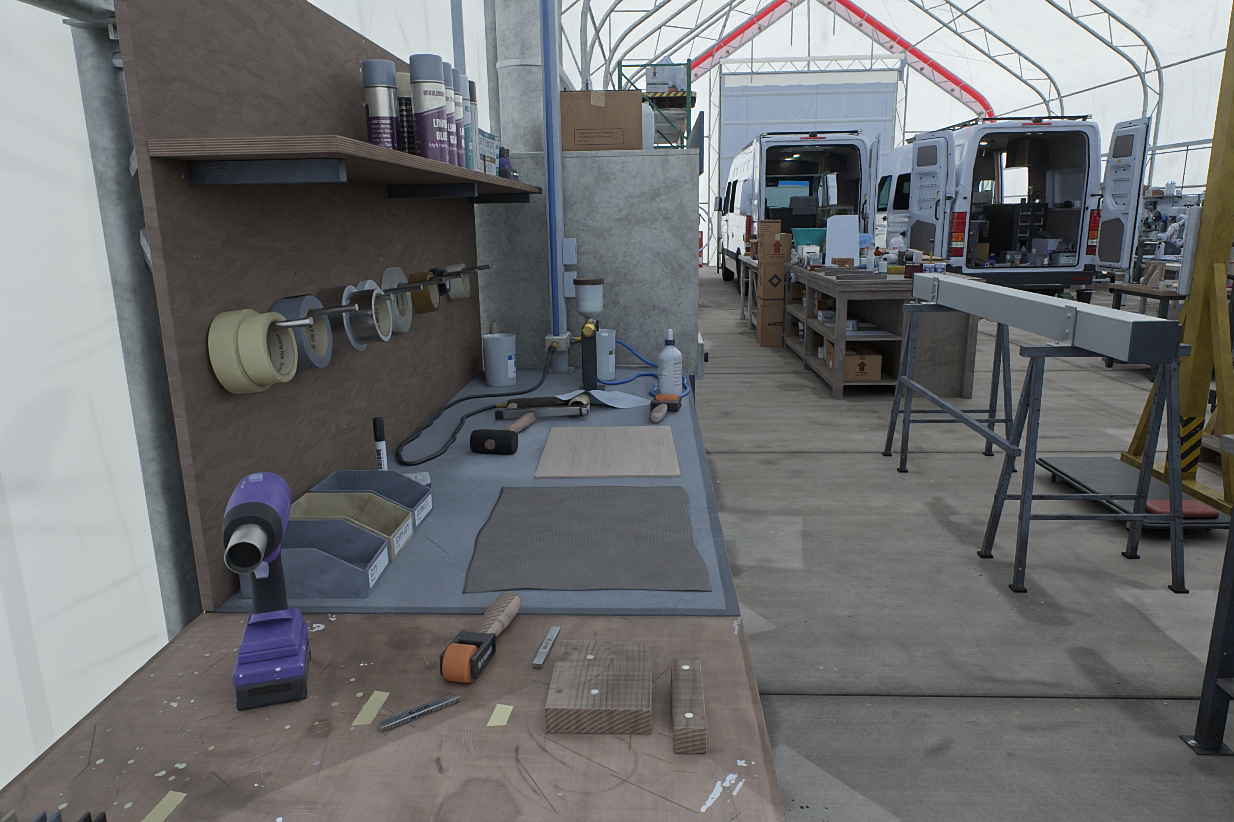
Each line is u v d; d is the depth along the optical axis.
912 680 2.540
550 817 0.727
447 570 1.243
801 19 21.910
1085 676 2.544
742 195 13.329
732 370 7.657
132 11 0.954
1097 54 16.426
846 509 4.015
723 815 0.725
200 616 1.111
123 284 1.487
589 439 1.940
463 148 1.736
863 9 21.739
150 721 0.878
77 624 1.422
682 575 1.208
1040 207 12.794
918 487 4.316
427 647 1.020
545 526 1.411
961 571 3.301
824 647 2.742
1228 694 2.143
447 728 0.857
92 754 0.825
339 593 1.156
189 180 1.067
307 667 0.953
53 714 1.365
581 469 1.710
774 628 2.874
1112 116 16.731
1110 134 16.815
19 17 1.303
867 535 3.687
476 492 1.596
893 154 15.080
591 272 2.871
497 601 1.066
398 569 1.250
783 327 8.776
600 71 14.178
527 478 1.677
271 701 0.898
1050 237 12.454
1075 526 3.747
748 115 22.439
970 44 18.418
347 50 1.623
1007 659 2.649
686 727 0.803
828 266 7.286
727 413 6.001
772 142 12.878
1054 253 11.820
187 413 1.061
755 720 0.861
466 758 0.808
